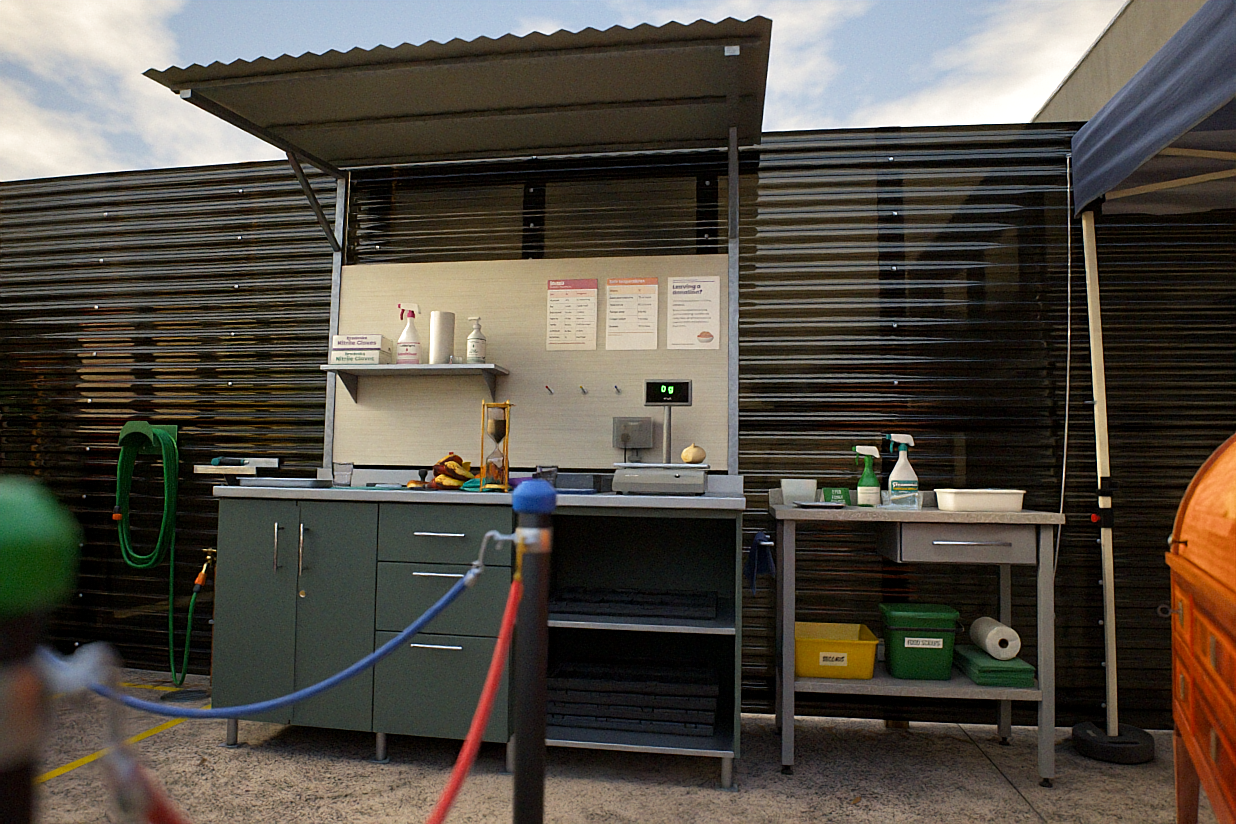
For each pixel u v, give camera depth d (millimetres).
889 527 2657
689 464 2599
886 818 2159
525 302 3255
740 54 2299
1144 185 2776
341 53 2279
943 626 2530
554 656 3064
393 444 3294
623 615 2557
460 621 2485
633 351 3167
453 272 3316
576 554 3098
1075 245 3010
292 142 3104
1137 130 2281
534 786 1190
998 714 2793
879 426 3114
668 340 3147
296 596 2576
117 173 3724
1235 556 1112
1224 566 1177
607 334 3188
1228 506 1263
